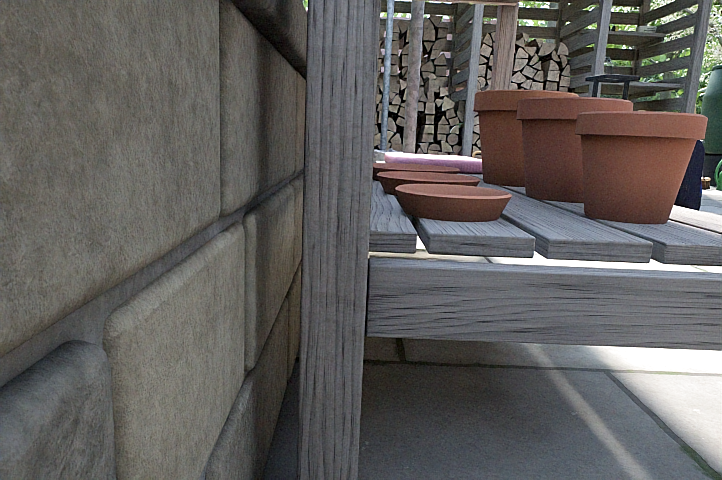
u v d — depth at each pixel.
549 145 0.700
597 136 0.544
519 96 0.863
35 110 0.119
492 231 0.457
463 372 0.750
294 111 0.603
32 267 0.120
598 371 0.774
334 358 0.404
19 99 0.113
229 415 0.367
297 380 0.702
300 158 0.678
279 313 0.581
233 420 0.363
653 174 0.524
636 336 0.416
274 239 0.483
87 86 0.141
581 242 0.440
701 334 0.417
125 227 0.168
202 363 0.272
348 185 0.378
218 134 0.278
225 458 0.330
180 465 0.242
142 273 0.203
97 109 0.147
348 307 0.396
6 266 0.111
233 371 0.348
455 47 4.962
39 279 0.123
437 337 0.415
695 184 2.598
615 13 5.008
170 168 0.207
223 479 0.326
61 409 0.128
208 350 0.282
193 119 0.234
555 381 0.735
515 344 0.862
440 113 4.593
